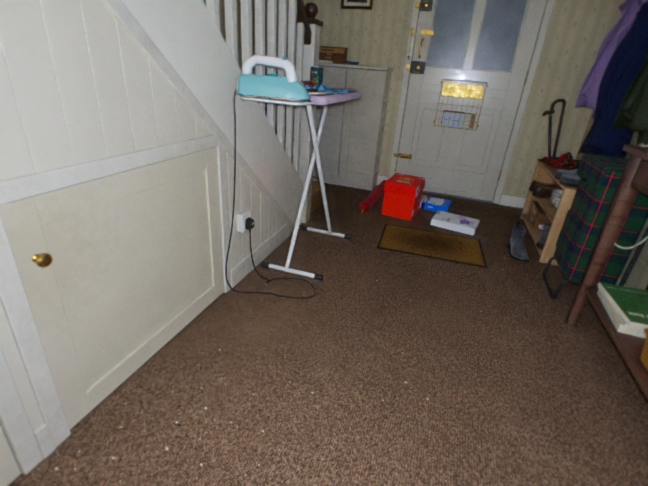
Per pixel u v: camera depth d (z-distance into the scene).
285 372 1.260
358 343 1.422
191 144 1.241
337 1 2.991
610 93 2.051
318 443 1.030
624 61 1.985
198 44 1.194
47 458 0.938
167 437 1.014
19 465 0.888
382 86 2.907
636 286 1.728
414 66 2.975
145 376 1.201
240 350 1.341
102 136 0.925
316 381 1.234
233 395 1.157
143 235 1.135
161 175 1.148
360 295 1.728
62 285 0.910
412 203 2.623
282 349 1.361
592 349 1.491
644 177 1.260
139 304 1.177
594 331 1.604
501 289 1.873
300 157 2.304
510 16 2.694
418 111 3.126
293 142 2.164
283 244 2.163
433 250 2.214
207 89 1.280
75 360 0.978
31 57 0.739
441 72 2.952
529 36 2.688
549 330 1.587
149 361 1.261
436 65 2.961
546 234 2.214
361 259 2.061
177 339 1.369
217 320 1.486
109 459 0.948
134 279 1.135
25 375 0.855
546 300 1.808
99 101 0.898
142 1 0.963
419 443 1.053
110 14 0.882
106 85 0.908
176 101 1.146
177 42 1.106
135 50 0.968
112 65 0.913
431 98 3.046
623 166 1.545
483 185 3.174
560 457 1.045
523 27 2.679
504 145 3.007
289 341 1.404
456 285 1.877
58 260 0.887
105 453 0.961
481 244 2.372
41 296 0.856
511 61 2.795
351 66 2.912
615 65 2.024
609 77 2.063
